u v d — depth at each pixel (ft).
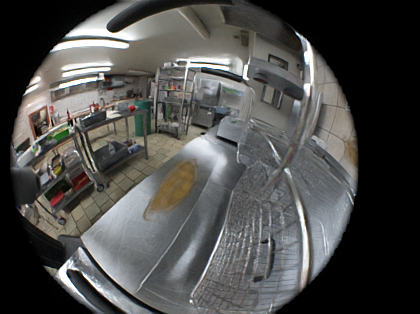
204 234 0.547
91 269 0.206
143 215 0.606
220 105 11.409
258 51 1.249
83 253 0.260
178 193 0.801
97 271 0.216
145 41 2.853
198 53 4.586
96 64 4.034
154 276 0.305
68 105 6.109
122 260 0.339
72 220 2.073
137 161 5.621
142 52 4.347
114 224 0.503
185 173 0.998
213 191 0.859
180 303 0.182
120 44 2.300
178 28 1.877
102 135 7.986
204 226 0.593
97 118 2.489
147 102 6.811
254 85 1.984
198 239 0.518
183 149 1.365
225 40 2.320
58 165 1.841
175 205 0.712
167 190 0.809
